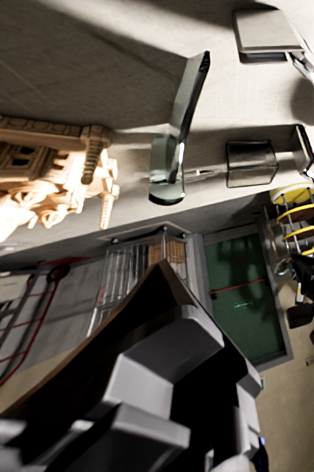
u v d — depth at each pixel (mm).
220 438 60
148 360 55
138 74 247
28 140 261
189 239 3248
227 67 284
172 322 55
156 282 105
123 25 201
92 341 70
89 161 267
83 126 283
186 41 234
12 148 258
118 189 428
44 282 2785
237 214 3104
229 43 255
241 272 3251
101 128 289
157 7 197
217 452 59
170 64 251
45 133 257
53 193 290
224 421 62
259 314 2966
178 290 83
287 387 2413
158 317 57
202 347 65
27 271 2378
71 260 2785
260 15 219
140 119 306
